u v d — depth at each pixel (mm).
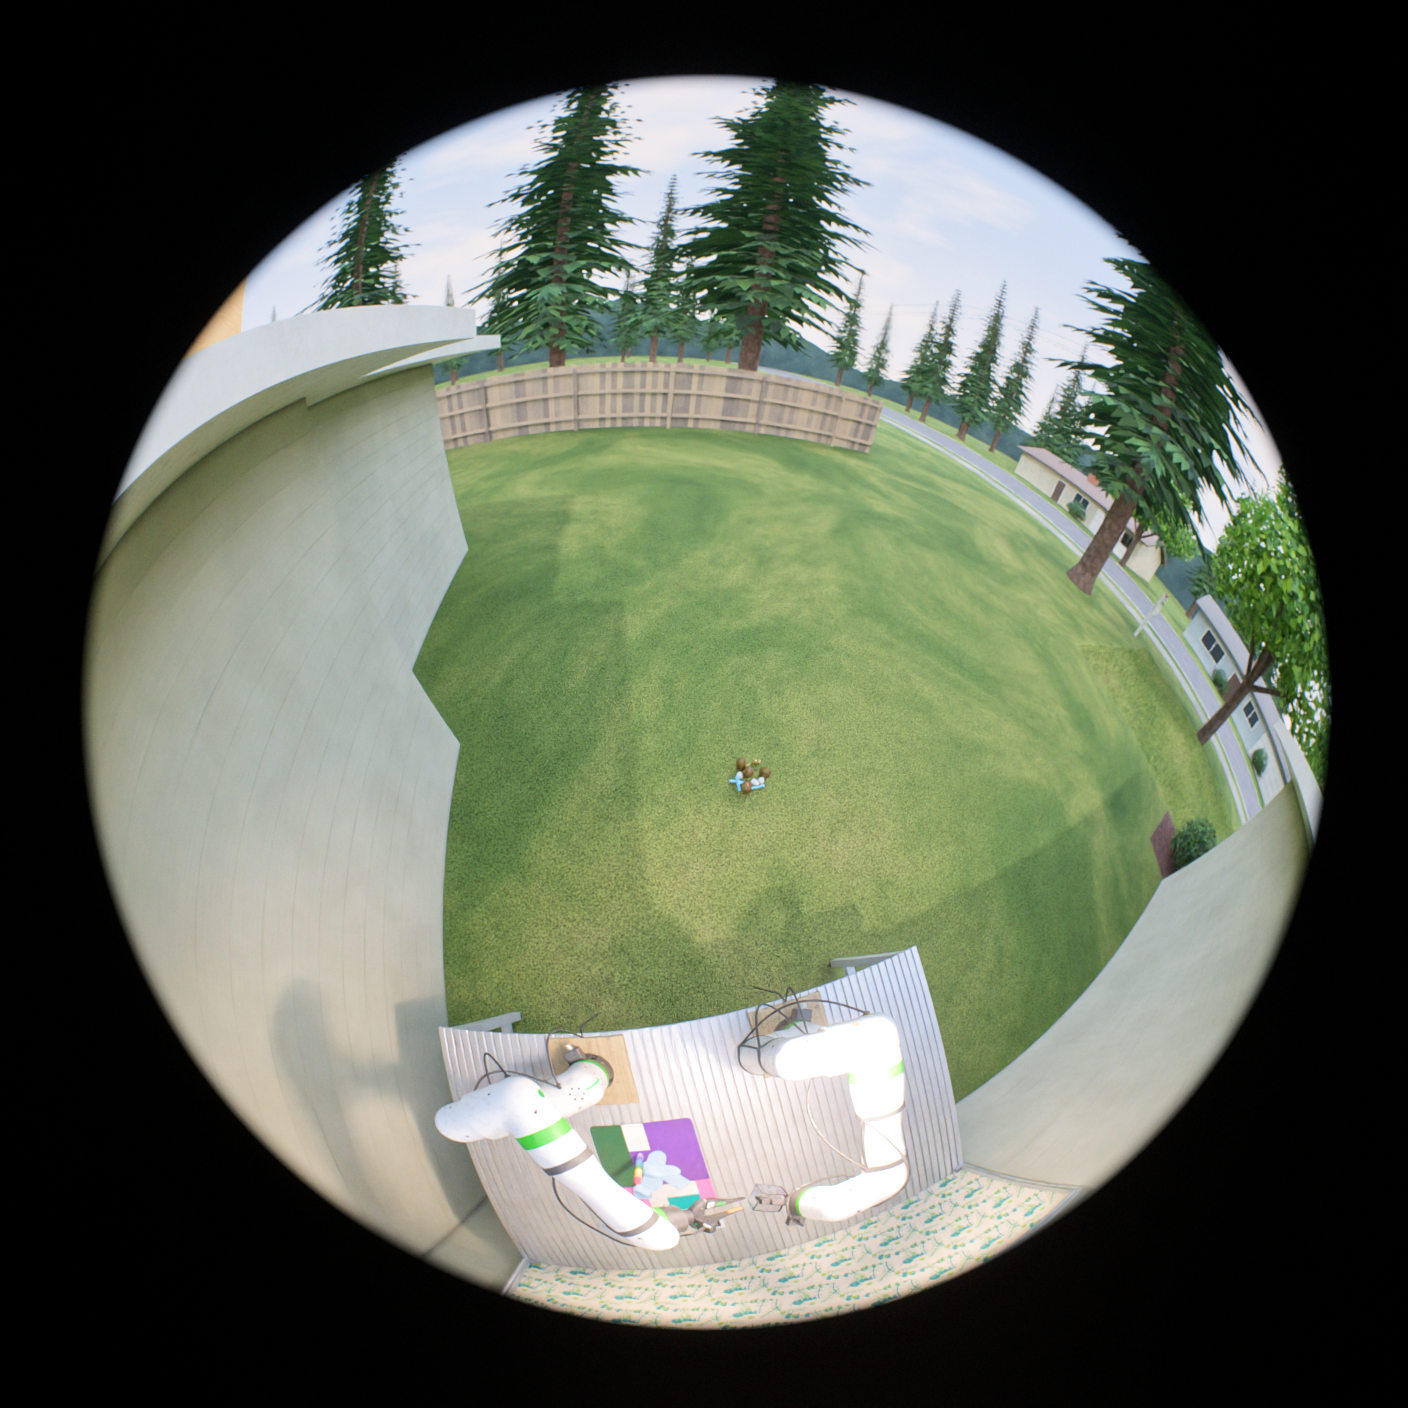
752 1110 796
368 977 887
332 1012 579
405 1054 841
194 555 276
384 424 1770
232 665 520
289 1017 361
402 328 496
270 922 493
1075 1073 632
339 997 660
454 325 773
